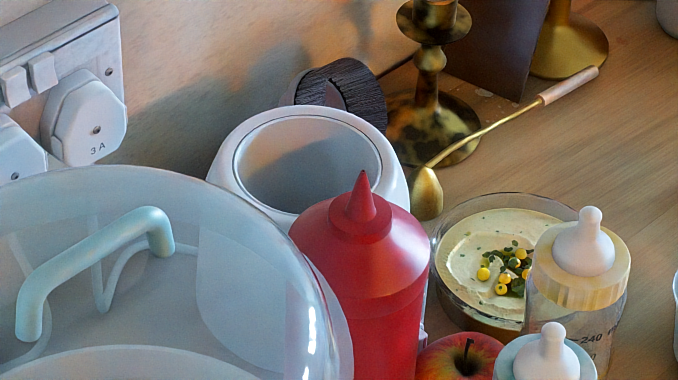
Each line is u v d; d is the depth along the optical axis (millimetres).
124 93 1150
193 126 1224
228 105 1241
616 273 1032
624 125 1325
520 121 1324
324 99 1250
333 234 945
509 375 972
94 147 1059
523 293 1170
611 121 1328
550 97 1317
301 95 1200
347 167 1147
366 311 945
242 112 1258
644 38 1402
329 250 944
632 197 1269
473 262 1190
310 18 1256
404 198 1102
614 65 1376
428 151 1282
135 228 808
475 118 1315
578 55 1364
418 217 1240
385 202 954
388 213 948
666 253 1229
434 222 1242
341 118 1129
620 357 1158
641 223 1250
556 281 1026
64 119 1036
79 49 1040
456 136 1291
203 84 1207
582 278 1028
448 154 1243
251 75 1242
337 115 1130
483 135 1311
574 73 1359
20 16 1041
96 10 1048
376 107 1239
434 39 1223
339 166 1151
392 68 1372
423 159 1280
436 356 1071
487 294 1165
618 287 1031
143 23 1126
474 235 1204
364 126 1123
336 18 1280
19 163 1017
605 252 1029
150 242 831
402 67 1364
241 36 1208
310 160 1154
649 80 1364
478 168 1285
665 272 1216
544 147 1304
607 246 1032
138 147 1192
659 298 1198
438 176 1277
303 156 1152
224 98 1233
